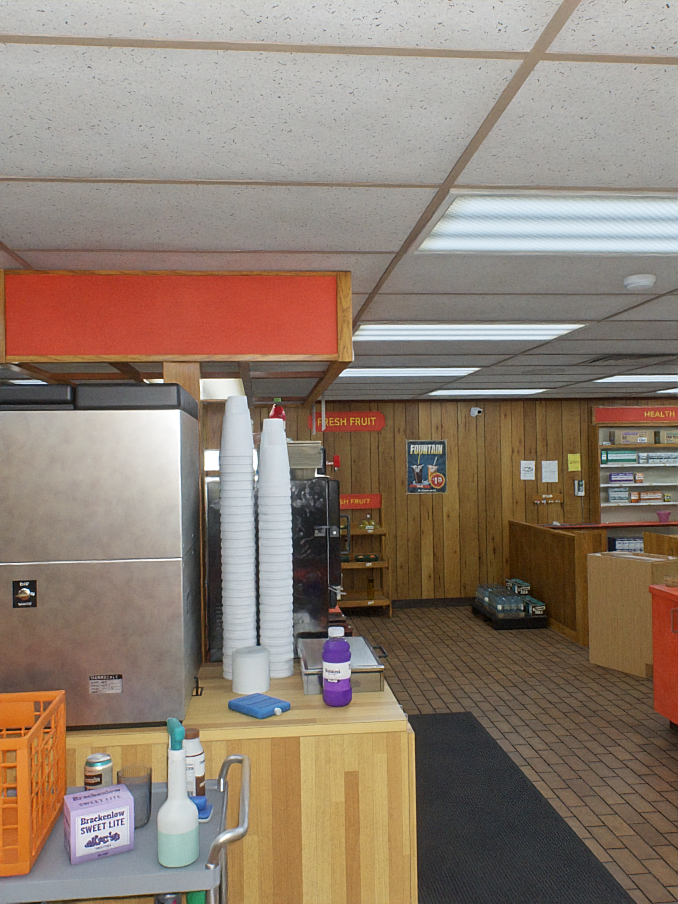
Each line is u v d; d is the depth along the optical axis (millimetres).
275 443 2485
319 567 2724
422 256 2547
